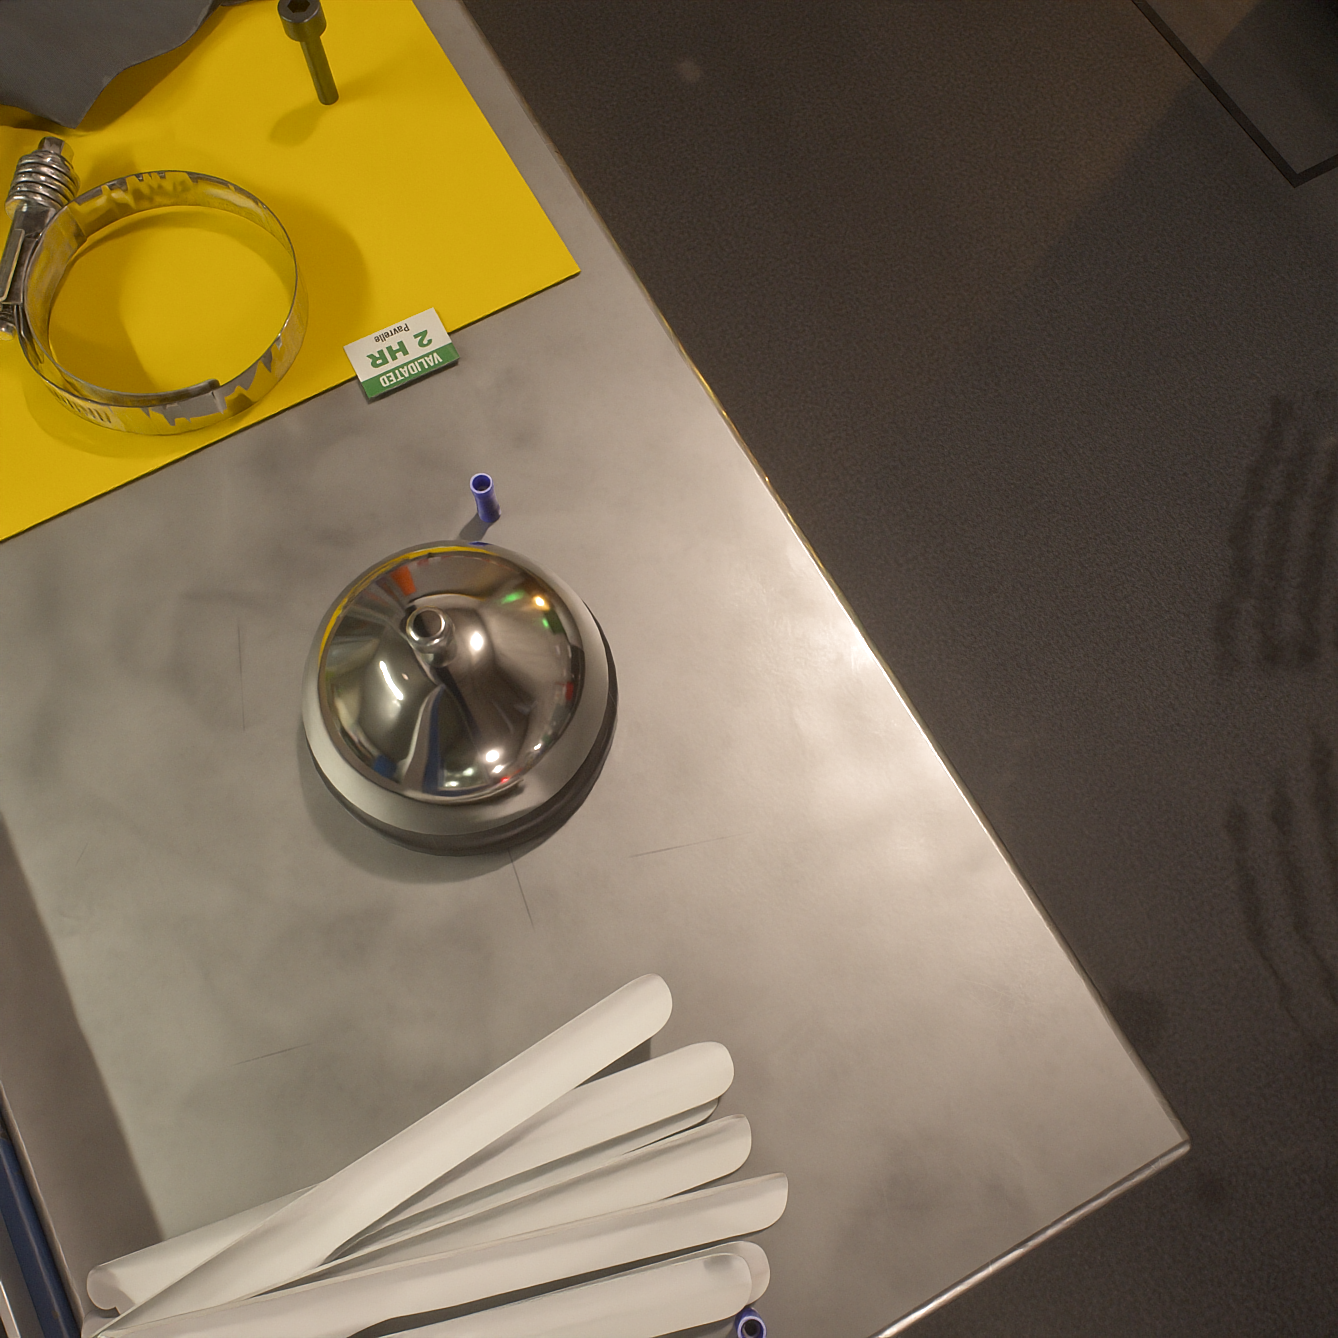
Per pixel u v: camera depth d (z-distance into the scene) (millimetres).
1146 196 1579
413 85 448
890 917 354
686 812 364
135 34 446
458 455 402
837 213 1577
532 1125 331
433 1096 340
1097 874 1310
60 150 421
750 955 351
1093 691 1373
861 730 372
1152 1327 1175
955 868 358
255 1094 341
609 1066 342
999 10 1677
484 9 1689
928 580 1417
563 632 341
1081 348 1510
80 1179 335
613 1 1690
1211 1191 1210
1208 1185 1213
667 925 354
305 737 373
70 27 442
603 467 400
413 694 325
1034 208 1575
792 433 1479
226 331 416
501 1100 324
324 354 413
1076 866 1312
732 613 384
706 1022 346
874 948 351
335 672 335
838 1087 340
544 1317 318
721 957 351
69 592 389
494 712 328
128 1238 330
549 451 402
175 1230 330
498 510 392
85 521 396
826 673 377
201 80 450
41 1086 342
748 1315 307
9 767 371
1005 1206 330
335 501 398
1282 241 1555
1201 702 1367
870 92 1636
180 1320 298
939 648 1391
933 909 355
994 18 1673
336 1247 318
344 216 430
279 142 441
